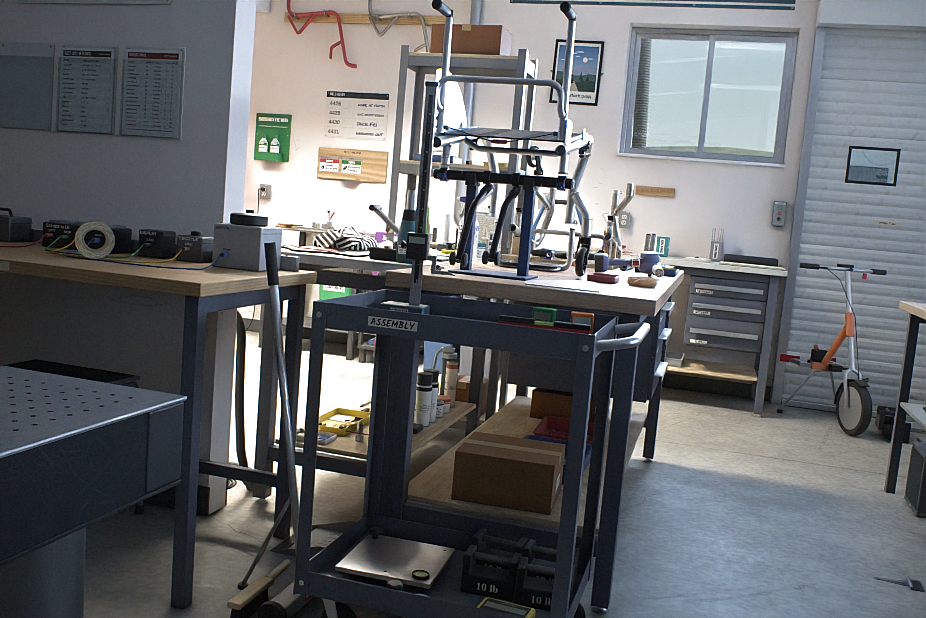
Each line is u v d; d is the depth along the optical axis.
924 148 5.416
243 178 2.906
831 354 5.278
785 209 5.669
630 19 5.890
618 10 5.907
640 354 3.577
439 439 4.154
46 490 0.835
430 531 2.476
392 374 2.898
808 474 4.085
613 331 2.231
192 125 2.820
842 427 5.058
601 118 5.996
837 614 2.562
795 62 5.736
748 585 2.726
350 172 6.521
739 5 5.686
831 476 4.083
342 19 6.445
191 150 2.828
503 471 2.571
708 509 3.447
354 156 6.504
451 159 4.105
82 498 0.886
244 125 2.873
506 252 4.004
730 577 2.779
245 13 2.800
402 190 6.439
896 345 5.527
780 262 5.745
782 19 5.623
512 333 1.910
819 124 5.590
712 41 5.885
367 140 6.485
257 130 6.721
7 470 0.783
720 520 3.326
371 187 6.505
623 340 1.885
